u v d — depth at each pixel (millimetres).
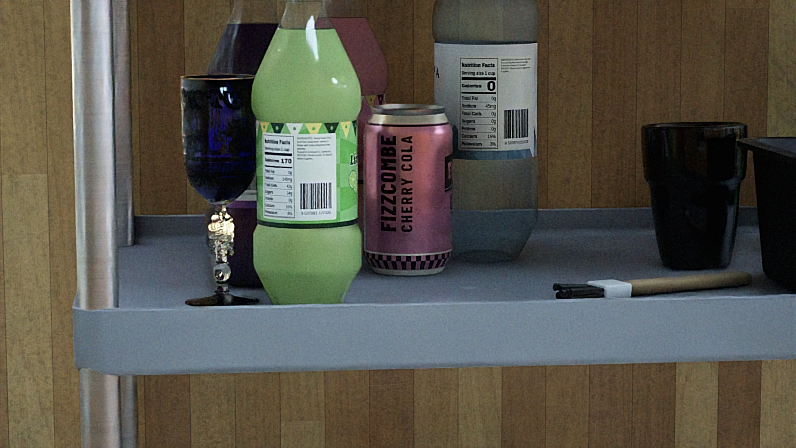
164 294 1415
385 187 1477
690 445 1770
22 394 1701
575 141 1723
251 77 1349
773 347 1277
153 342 1235
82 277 1231
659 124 1557
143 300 1391
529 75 1533
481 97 1519
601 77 1718
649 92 1724
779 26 1728
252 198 1415
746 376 1767
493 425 1748
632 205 1736
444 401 1741
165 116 1683
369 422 1736
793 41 1731
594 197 1731
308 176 1307
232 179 1350
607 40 1714
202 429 1722
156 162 1687
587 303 1261
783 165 1404
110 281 1232
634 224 1709
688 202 1503
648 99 1725
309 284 1318
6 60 1663
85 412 1242
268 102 1306
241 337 1240
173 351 1237
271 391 1724
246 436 1726
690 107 1730
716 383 1765
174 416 1717
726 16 1722
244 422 1725
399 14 1693
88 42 1209
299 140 1304
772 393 1771
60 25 1664
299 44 1305
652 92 1724
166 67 1678
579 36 1711
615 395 1756
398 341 1251
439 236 1487
